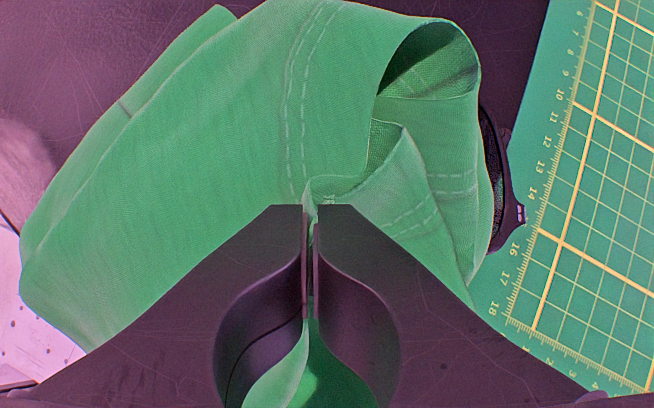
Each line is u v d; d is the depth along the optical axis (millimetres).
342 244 89
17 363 548
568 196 143
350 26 102
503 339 63
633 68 153
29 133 164
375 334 78
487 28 163
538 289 136
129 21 174
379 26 99
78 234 121
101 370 58
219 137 114
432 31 107
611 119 148
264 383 113
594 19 159
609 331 131
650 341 128
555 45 157
